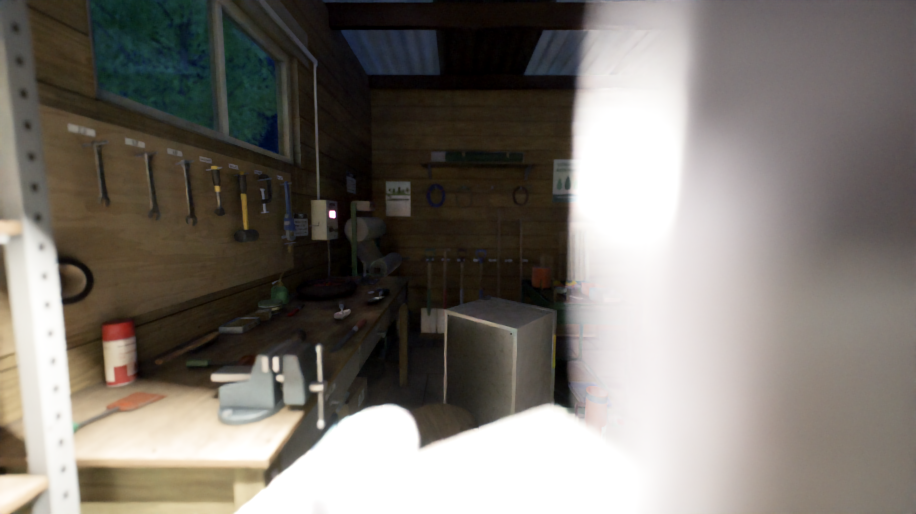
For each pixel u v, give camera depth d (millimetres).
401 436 260
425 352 3305
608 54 3243
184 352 1058
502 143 3819
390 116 3810
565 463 190
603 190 3848
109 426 727
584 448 203
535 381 1697
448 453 198
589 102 3760
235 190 1452
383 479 178
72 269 802
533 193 3872
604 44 3059
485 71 3631
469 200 3890
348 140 3017
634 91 53
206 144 1307
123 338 897
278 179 1801
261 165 1675
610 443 1987
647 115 51
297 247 2065
